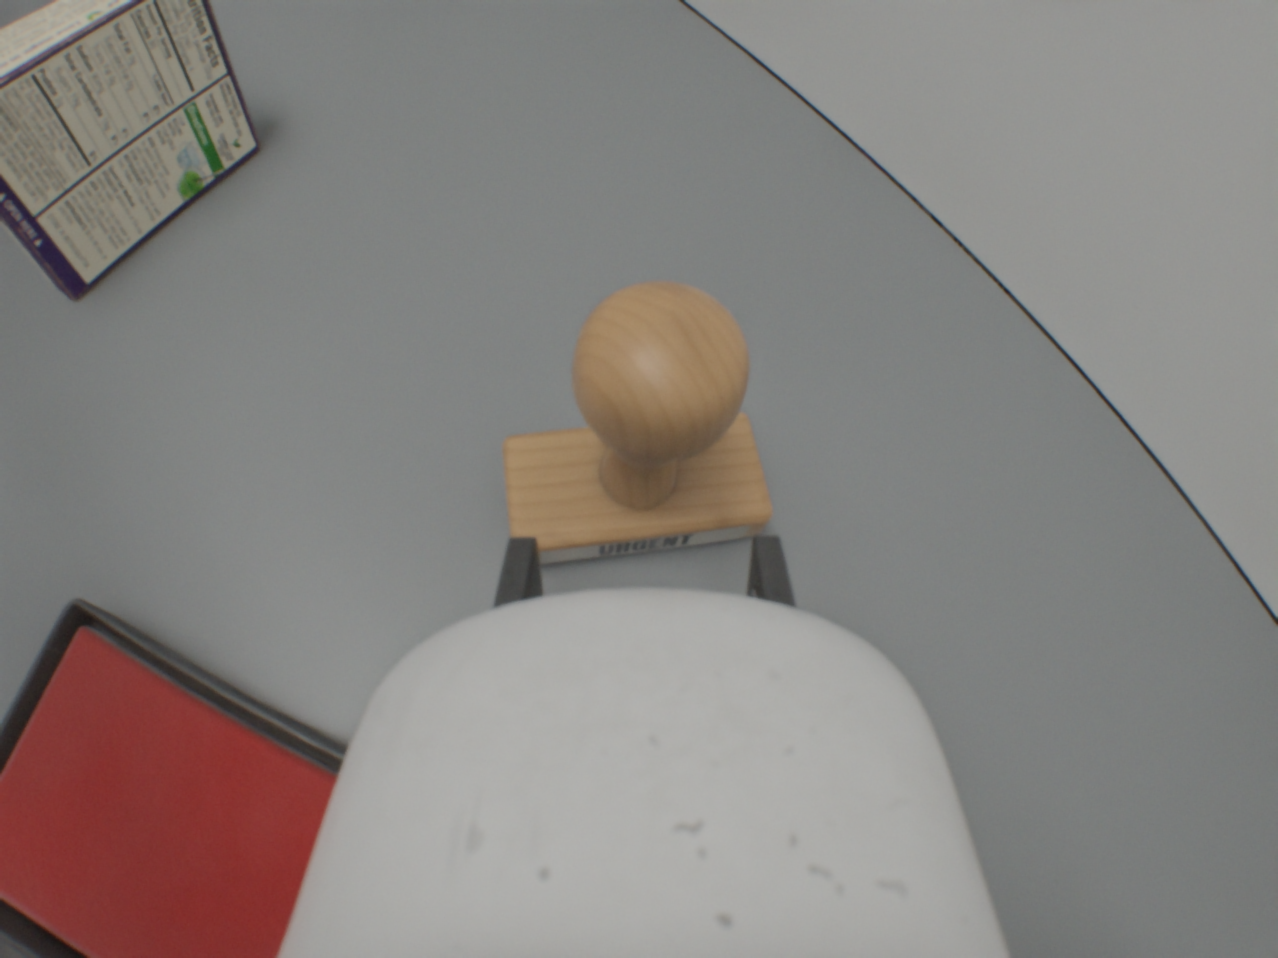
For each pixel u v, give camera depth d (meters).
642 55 0.263
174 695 0.137
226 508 0.170
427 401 0.188
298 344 0.193
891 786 0.062
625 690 0.065
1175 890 0.147
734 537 0.172
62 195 0.168
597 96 0.249
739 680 0.067
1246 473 0.175
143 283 0.198
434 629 0.163
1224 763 0.162
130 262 0.201
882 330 0.213
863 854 0.054
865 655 0.078
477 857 0.053
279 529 0.169
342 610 0.163
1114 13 0.146
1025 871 0.148
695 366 0.112
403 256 0.209
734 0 0.259
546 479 0.163
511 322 0.201
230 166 0.217
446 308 0.202
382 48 0.254
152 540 0.164
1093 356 0.208
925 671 0.169
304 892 0.060
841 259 0.224
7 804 0.121
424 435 0.184
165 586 0.160
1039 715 0.165
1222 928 0.142
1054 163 0.186
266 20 0.261
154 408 0.180
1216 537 0.559
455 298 0.204
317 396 0.186
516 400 0.191
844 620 0.173
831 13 0.225
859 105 0.239
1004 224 0.213
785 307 0.213
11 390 0.178
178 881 0.120
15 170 0.151
